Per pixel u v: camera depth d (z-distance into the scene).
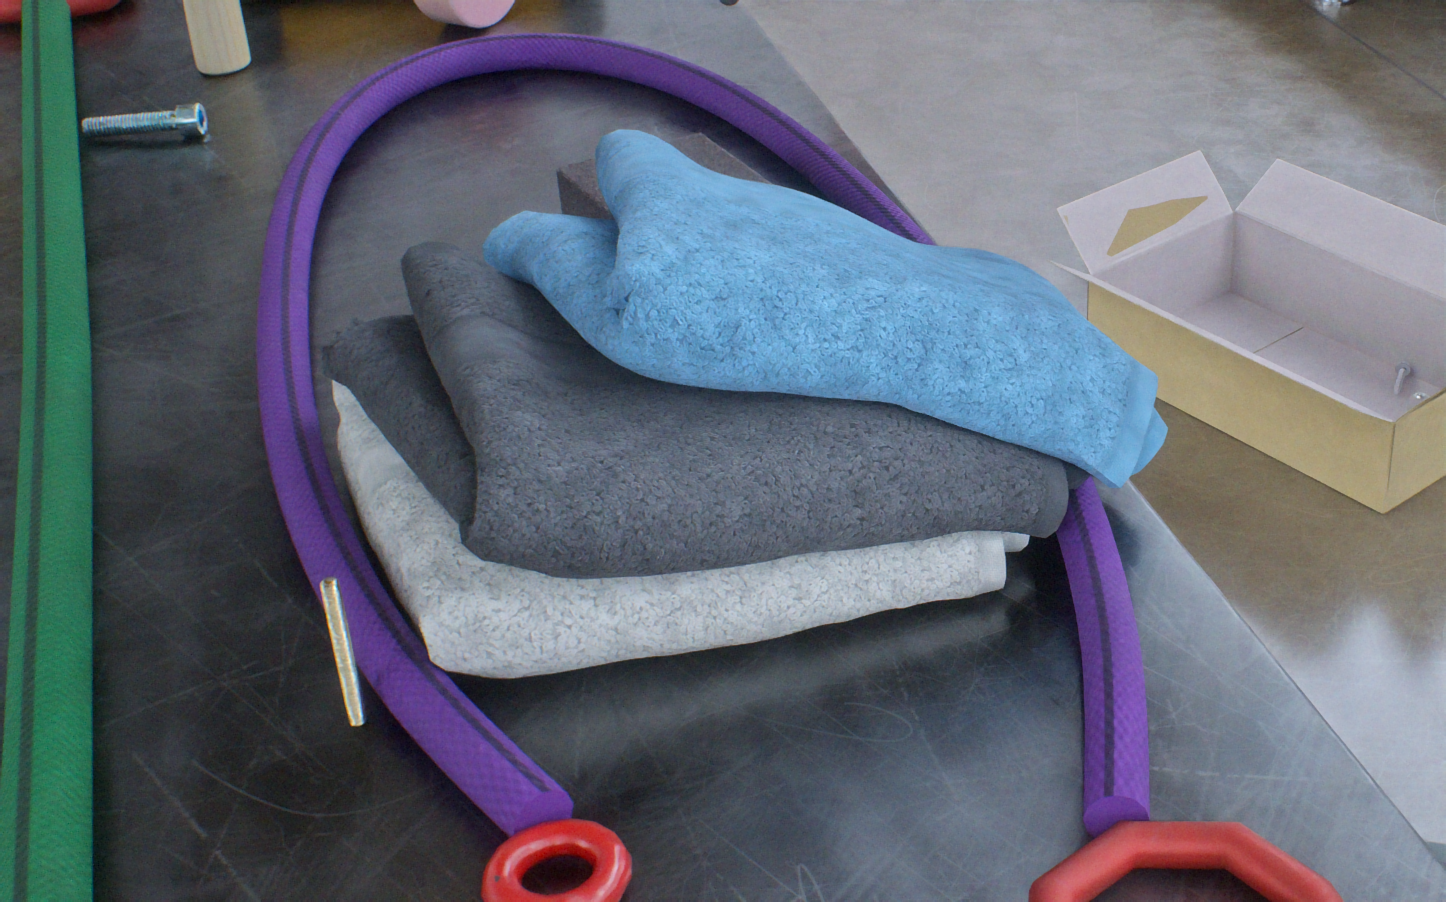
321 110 0.951
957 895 0.526
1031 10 3.167
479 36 1.039
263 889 0.519
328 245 0.831
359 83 0.937
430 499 0.608
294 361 0.717
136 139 0.915
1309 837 0.549
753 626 0.601
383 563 0.628
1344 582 1.875
